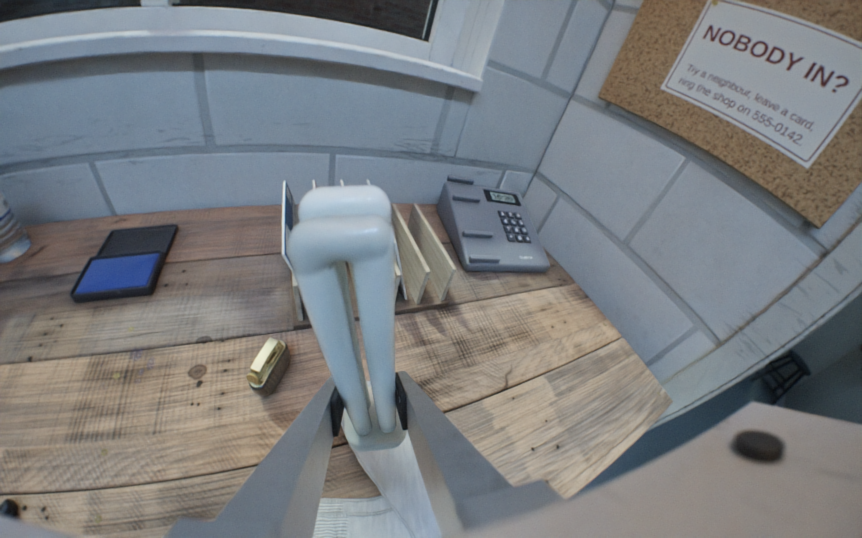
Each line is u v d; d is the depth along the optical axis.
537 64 0.461
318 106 0.389
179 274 0.307
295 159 0.434
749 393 1.767
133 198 0.346
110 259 0.269
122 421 0.177
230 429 0.212
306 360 0.284
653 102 0.382
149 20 0.265
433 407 0.084
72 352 0.193
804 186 0.220
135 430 0.178
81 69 0.202
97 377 0.191
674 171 0.385
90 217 0.324
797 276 0.245
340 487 0.207
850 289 0.183
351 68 0.367
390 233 0.054
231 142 0.369
